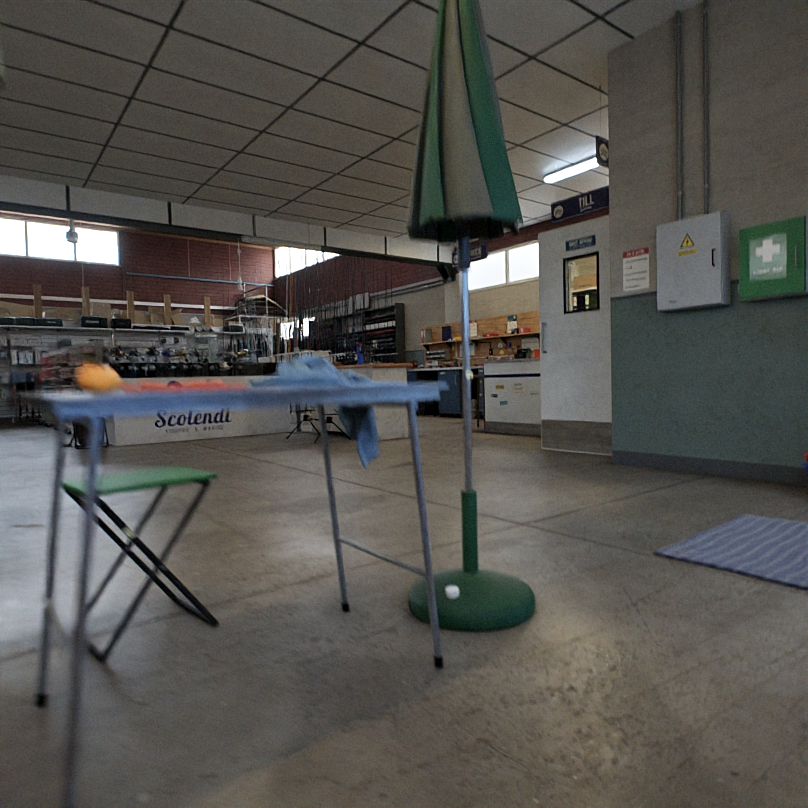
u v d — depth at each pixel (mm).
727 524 2595
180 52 4253
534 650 1468
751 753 1053
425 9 3829
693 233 3803
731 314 3757
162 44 4147
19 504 3490
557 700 1240
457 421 9238
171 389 1118
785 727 1126
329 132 5686
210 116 5282
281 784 1003
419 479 1345
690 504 3042
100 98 4901
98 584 2041
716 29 3757
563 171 6794
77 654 919
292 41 4151
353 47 4245
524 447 5652
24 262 13513
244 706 1247
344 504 3258
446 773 1020
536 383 6704
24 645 1571
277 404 1095
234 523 2880
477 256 8832
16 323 11759
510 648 1483
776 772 1001
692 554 2182
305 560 2255
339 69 4540
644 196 4203
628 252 4320
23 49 4165
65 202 6975
